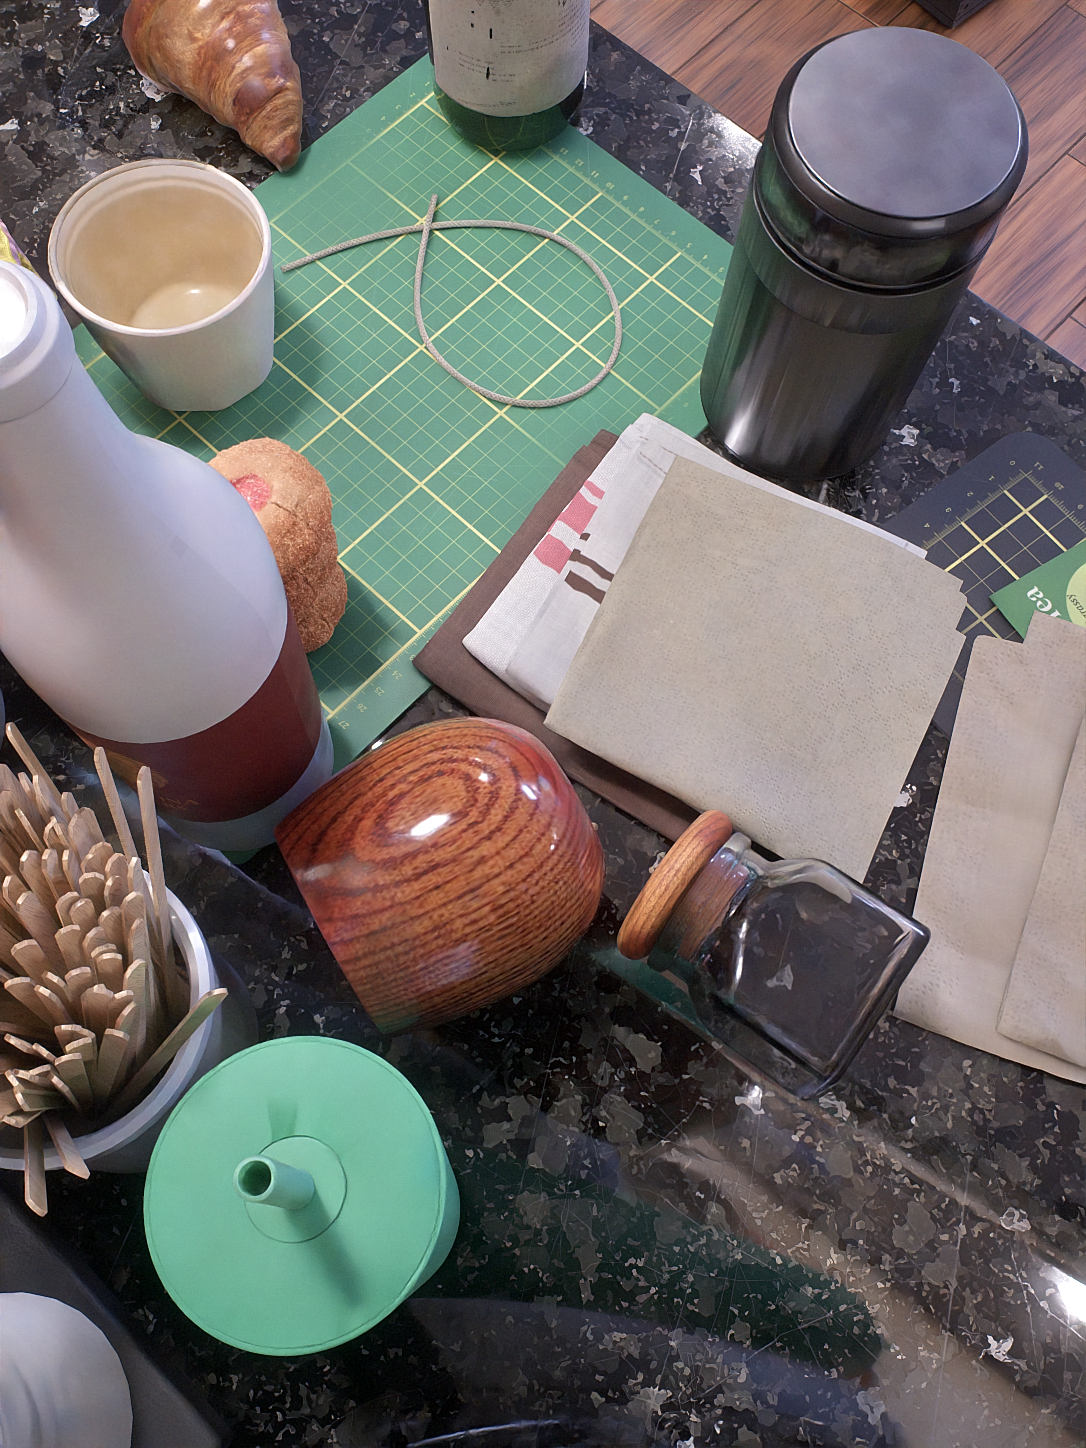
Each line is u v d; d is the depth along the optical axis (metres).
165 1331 0.483
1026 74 1.847
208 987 0.423
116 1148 0.411
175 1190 0.329
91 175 0.660
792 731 0.548
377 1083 0.338
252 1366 0.479
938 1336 0.484
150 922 0.425
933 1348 0.482
